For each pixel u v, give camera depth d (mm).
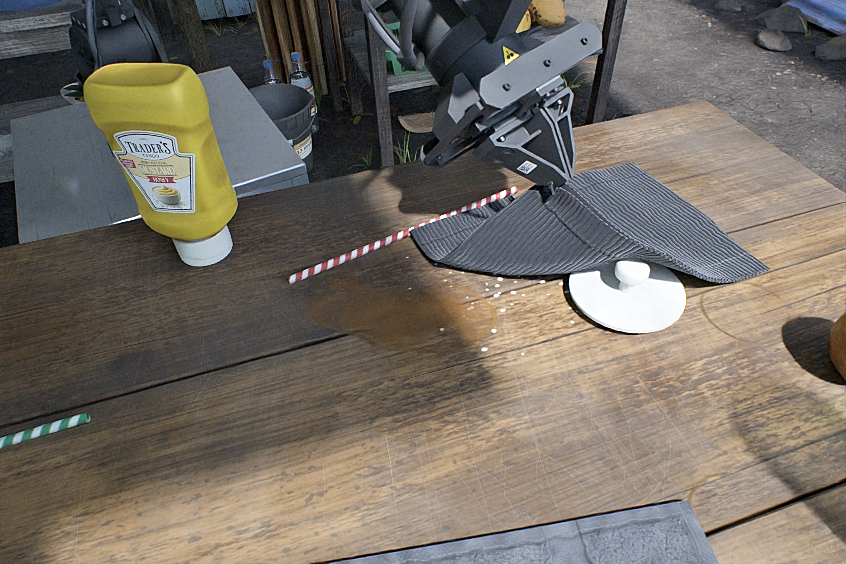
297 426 339
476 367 365
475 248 404
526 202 401
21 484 319
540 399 346
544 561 274
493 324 390
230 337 391
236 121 910
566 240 381
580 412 338
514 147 360
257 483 314
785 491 300
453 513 298
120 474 321
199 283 431
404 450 325
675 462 314
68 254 461
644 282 400
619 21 2007
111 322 405
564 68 348
